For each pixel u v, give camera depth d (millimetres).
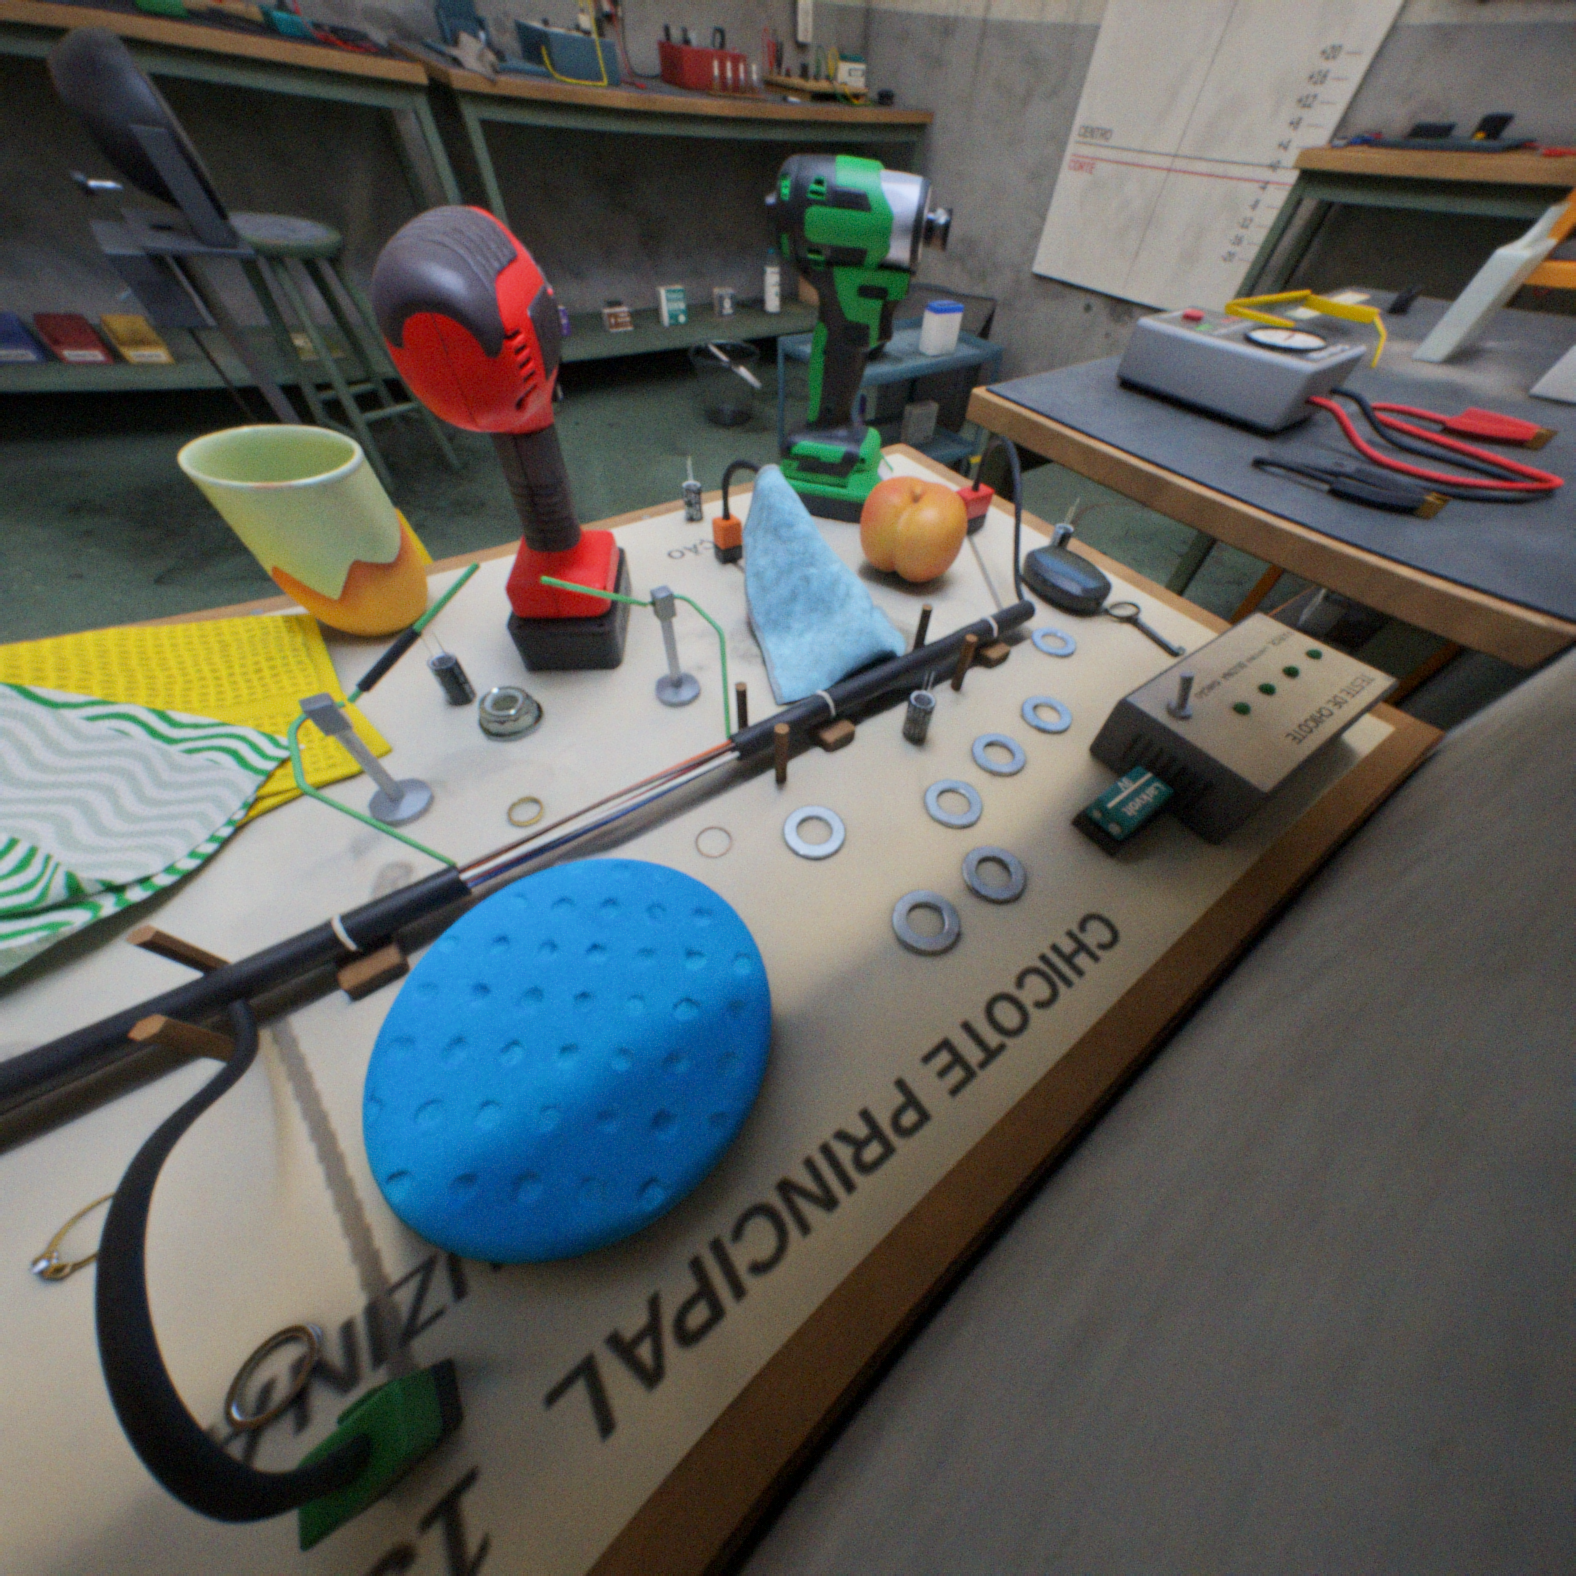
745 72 2536
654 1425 194
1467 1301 77
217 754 327
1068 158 2522
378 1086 227
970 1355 169
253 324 2420
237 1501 135
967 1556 108
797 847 333
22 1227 220
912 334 2204
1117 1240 155
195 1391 197
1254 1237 114
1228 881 342
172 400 2373
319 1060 253
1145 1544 83
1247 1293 103
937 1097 259
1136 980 300
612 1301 211
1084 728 415
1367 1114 120
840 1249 224
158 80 2056
